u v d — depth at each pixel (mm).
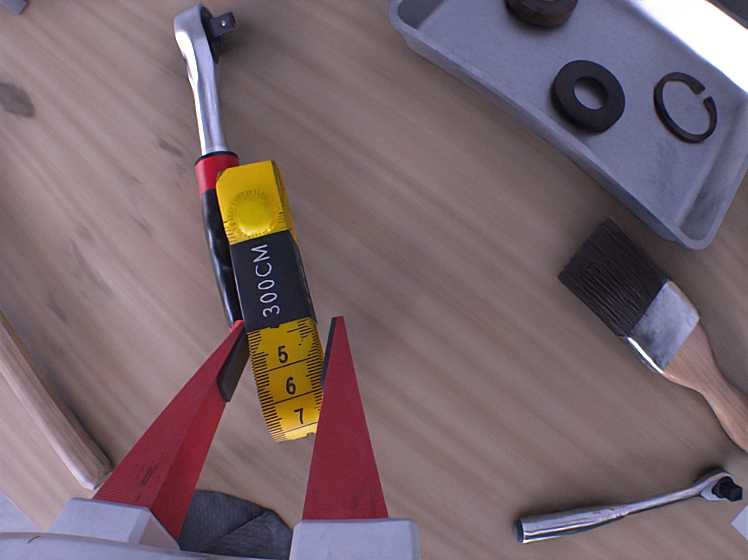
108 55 256
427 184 240
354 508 67
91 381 246
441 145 241
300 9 249
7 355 224
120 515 60
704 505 223
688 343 214
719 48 218
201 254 245
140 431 243
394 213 240
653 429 228
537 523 215
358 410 90
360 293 239
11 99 260
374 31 246
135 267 247
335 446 81
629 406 229
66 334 248
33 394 223
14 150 257
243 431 239
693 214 220
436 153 241
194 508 236
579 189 236
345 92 245
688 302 215
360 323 239
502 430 233
